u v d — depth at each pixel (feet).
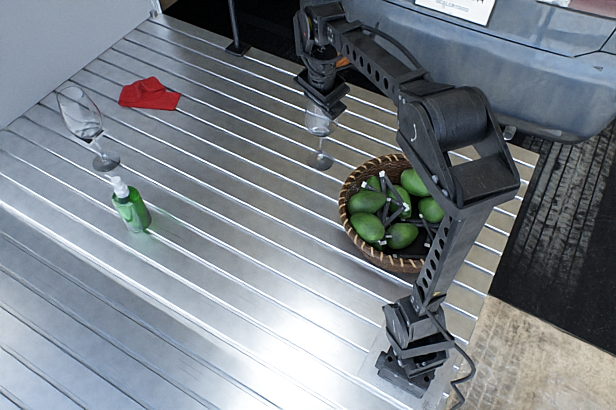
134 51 4.780
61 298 3.219
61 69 4.421
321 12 2.532
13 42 3.905
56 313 3.156
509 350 5.890
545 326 6.071
